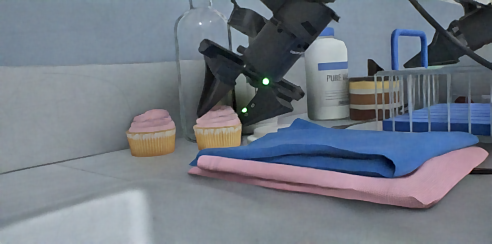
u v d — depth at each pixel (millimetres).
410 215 266
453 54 629
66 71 519
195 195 334
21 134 482
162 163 474
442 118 477
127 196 364
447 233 235
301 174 321
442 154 345
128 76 584
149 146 514
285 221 273
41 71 497
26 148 487
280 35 478
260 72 495
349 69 1083
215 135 518
